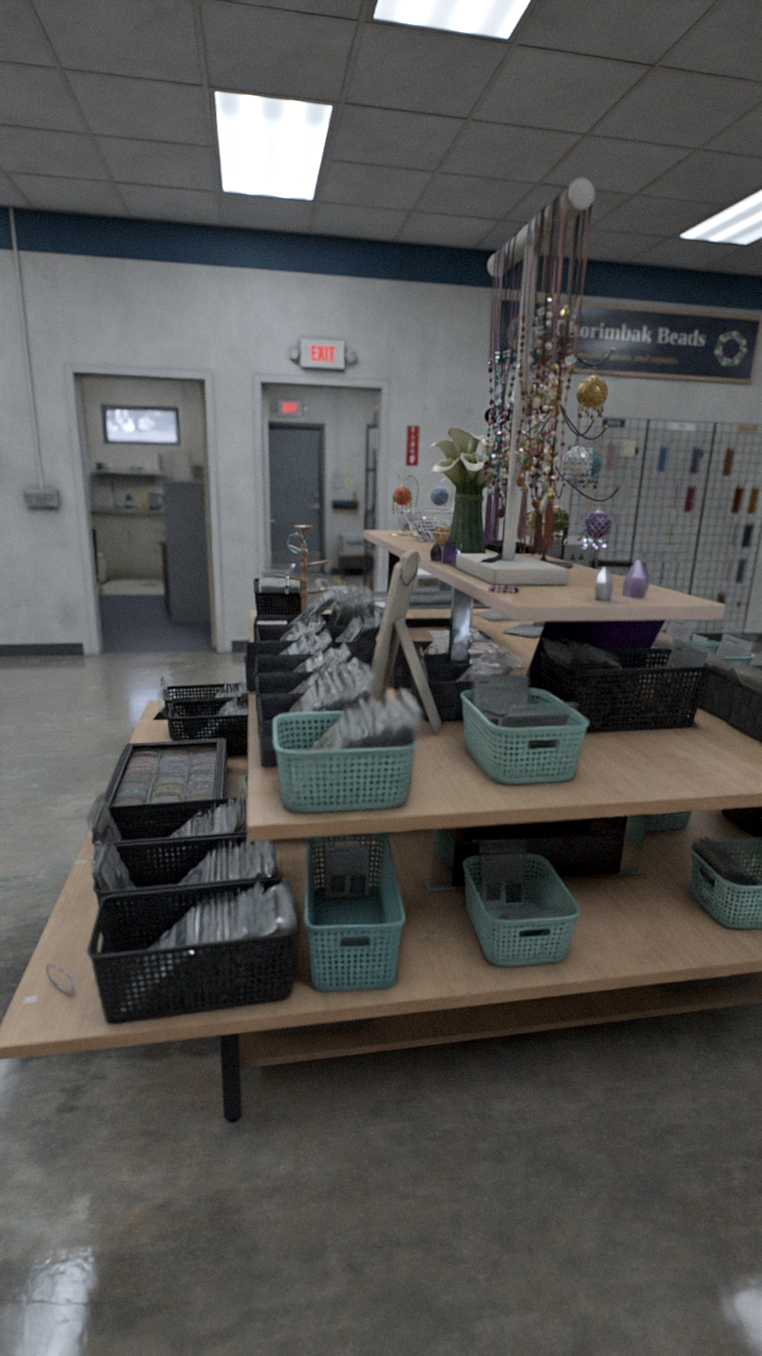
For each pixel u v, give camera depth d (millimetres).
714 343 5622
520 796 1210
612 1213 1377
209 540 5496
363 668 1405
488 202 4244
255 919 1226
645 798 1215
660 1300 1231
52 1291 1219
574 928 1453
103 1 2507
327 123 3356
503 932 1369
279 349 5066
